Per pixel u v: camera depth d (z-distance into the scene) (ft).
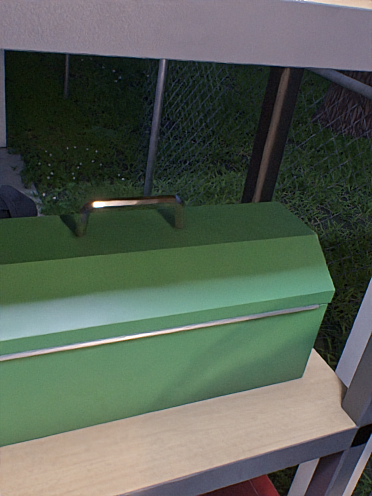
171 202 2.037
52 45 0.980
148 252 1.941
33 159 12.351
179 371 2.058
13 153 12.619
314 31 1.181
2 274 1.725
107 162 13.063
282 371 2.330
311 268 2.179
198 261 2.002
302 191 13.176
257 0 1.092
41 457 1.877
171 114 16.680
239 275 2.044
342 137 17.259
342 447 2.261
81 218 1.923
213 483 1.997
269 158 2.672
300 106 20.218
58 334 1.728
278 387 2.346
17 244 1.851
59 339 1.740
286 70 2.449
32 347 1.713
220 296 1.982
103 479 1.840
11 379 1.746
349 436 2.235
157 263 1.938
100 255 1.870
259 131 2.667
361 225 11.814
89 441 1.963
